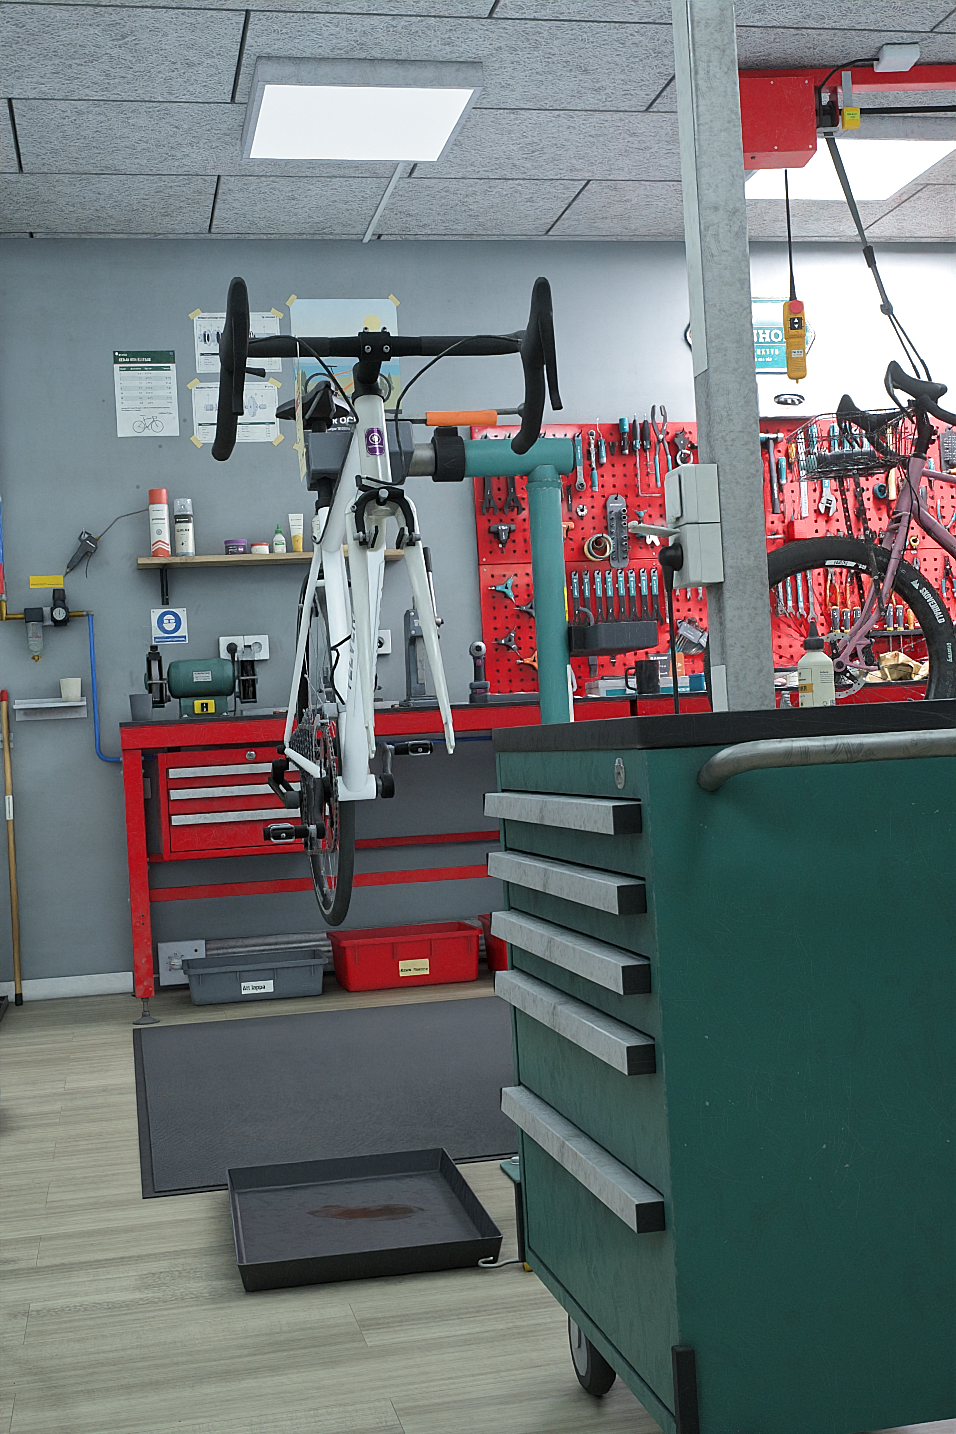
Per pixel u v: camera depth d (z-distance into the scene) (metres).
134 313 5.926
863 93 4.954
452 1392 2.089
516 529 6.171
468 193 5.653
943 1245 1.582
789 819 1.560
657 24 4.387
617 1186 1.617
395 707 5.472
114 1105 3.950
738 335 2.421
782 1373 1.546
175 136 4.982
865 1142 1.568
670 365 6.324
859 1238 1.565
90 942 5.847
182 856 5.208
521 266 6.215
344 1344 2.279
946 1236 1.582
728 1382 1.536
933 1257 1.579
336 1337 2.308
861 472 4.809
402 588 6.098
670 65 4.662
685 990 1.536
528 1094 2.053
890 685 5.646
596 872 1.713
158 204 5.584
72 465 5.871
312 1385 2.139
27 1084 4.273
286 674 6.006
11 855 5.730
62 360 5.872
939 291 6.555
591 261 6.271
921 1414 1.573
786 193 4.771
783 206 5.994
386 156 5.060
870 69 4.720
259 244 6.021
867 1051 1.570
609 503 6.234
